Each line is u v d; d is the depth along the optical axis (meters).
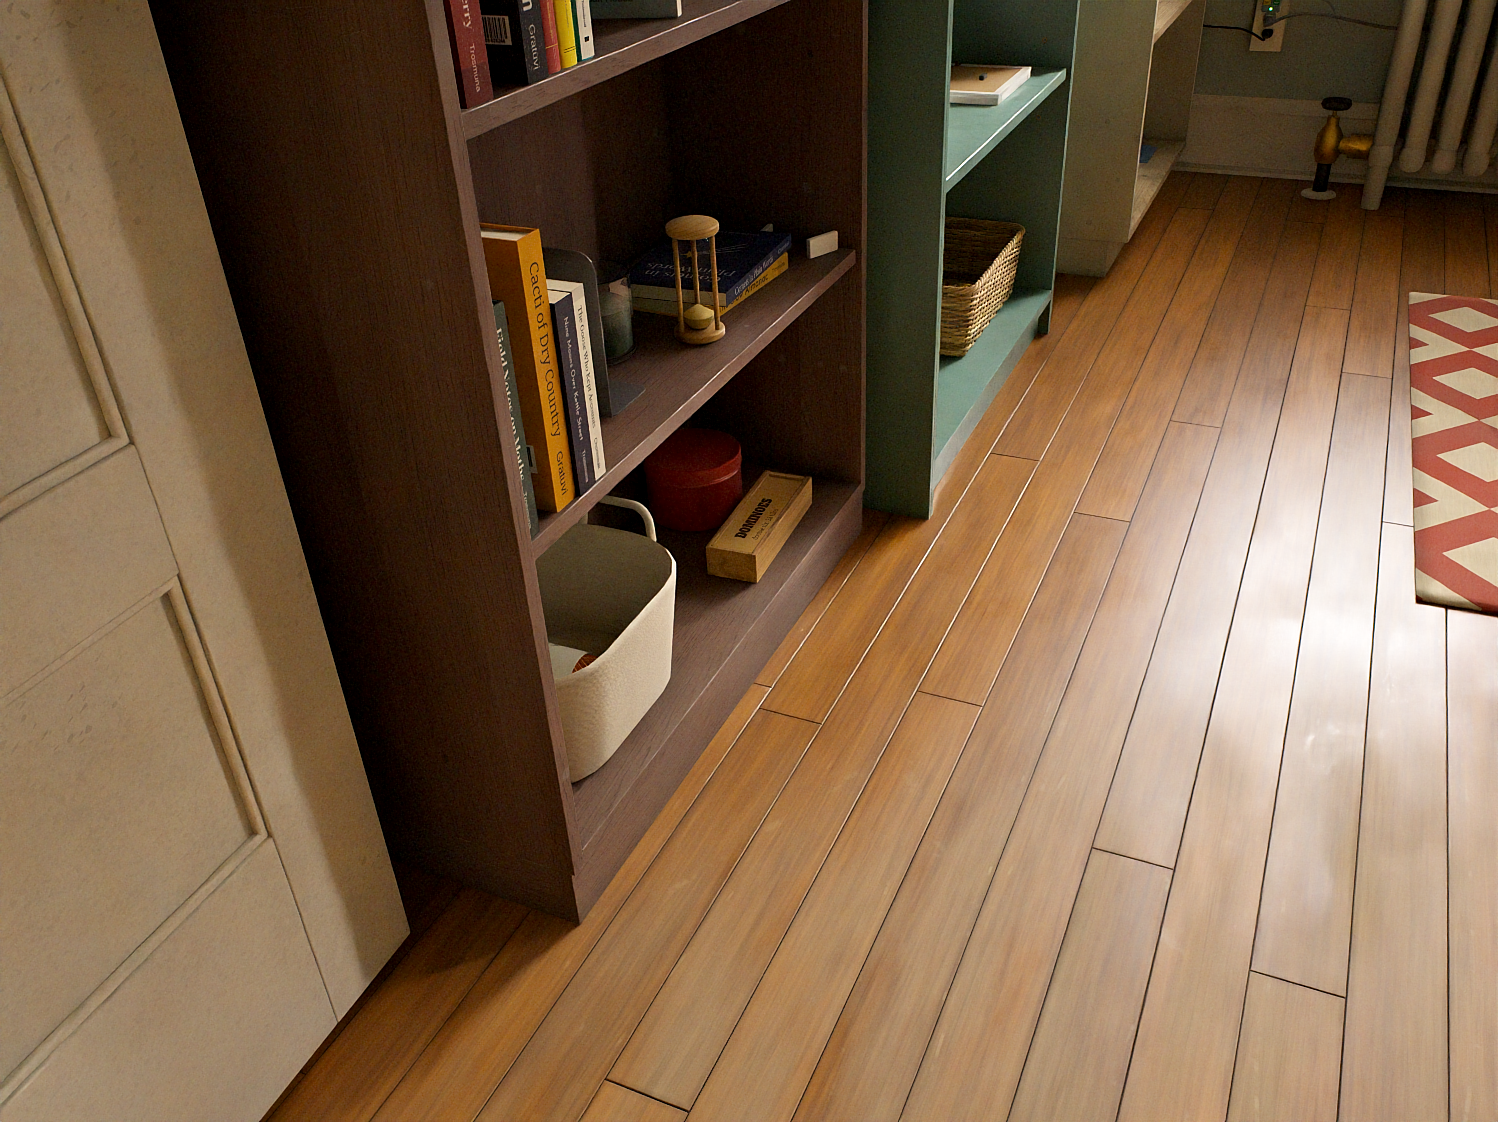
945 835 1.318
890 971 1.174
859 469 1.765
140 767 0.881
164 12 0.866
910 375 1.743
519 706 1.098
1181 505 1.859
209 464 0.877
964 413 1.945
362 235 0.895
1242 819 1.319
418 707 1.161
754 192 1.612
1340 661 1.534
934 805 1.356
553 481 1.049
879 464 1.840
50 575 0.773
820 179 1.565
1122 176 2.527
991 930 1.210
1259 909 1.218
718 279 1.419
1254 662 1.539
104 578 0.811
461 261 0.870
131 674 0.859
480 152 1.274
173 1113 0.958
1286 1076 1.065
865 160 1.540
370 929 1.157
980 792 1.369
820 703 1.509
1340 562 1.715
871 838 1.318
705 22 1.123
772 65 1.516
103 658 0.835
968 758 1.416
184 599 0.881
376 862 1.147
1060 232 2.637
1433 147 2.888
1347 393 2.146
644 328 1.402
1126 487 1.910
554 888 1.222
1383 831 1.296
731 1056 1.105
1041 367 2.288
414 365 0.940
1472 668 1.512
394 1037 1.136
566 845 1.176
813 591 1.690
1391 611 1.616
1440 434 1.998
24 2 0.693
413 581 1.070
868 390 1.783
